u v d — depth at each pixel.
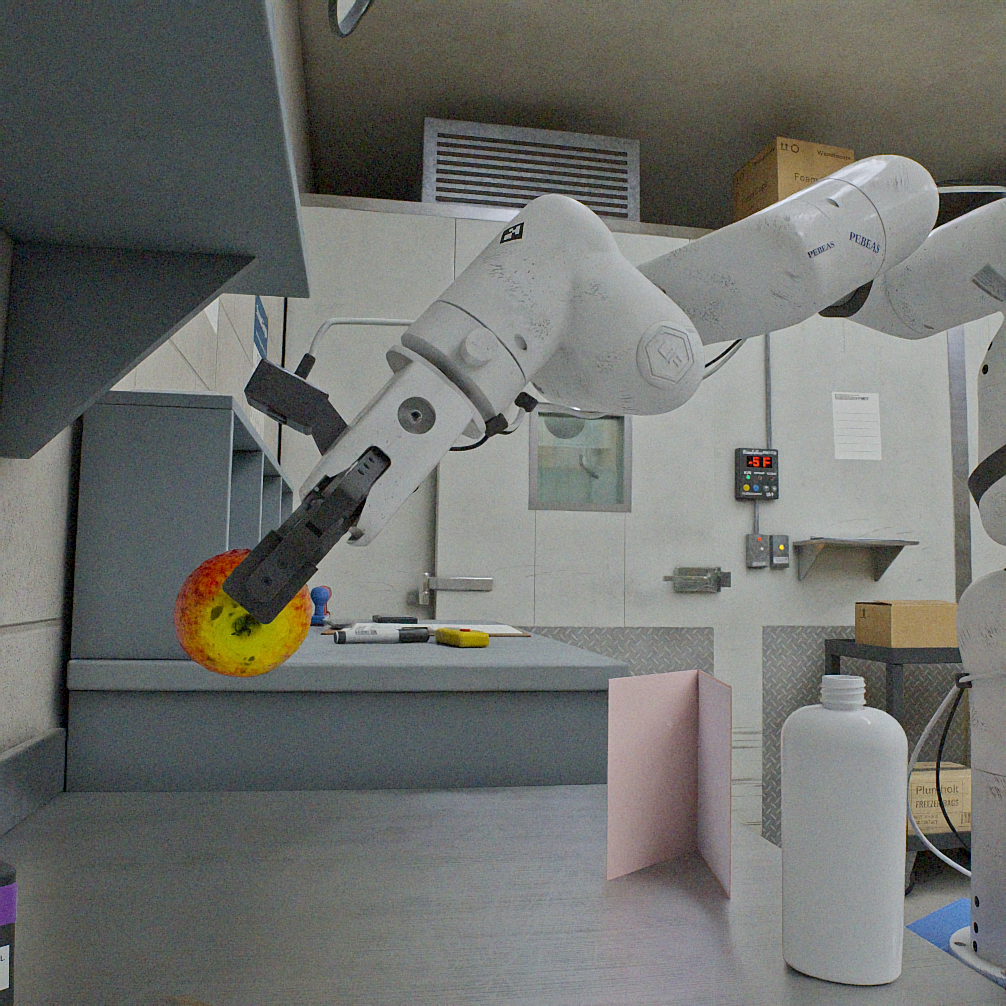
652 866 0.613
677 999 0.413
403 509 3.129
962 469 3.532
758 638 3.322
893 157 0.614
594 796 0.815
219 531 0.870
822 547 3.202
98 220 0.646
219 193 0.600
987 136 3.905
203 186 0.589
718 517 3.334
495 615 3.049
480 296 0.484
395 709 0.885
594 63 3.455
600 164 3.637
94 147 0.532
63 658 0.851
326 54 3.416
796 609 3.359
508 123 3.943
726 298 0.614
